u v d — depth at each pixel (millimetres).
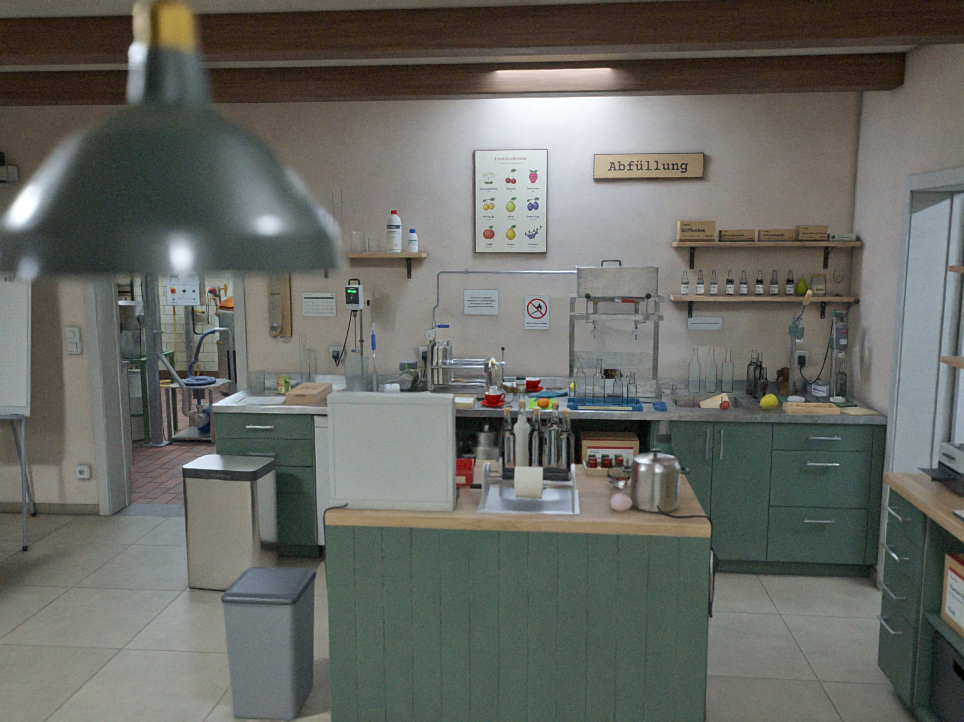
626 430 5003
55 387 5320
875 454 4231
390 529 2710
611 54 4042
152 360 7107
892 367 4111
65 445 5372
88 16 3349
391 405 2700
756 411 4305
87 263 548
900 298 4025
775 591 4224
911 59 3975
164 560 4648
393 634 2763
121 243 548
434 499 2732
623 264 4872
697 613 2654
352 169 4941
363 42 3262
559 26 3185
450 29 3224
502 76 4231
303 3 3157
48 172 600
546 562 2677
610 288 4482
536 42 3201
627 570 2655
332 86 4319
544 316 4955
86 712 3170
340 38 3268
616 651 2699
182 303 9438
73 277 550
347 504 2759
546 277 4925
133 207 558
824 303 4791
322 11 3260
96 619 3937
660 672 2694
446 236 4946
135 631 3814
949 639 2759
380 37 3253
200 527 4208
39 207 574
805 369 4861
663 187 4787
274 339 5138
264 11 3269
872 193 4437
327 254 643
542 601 2697
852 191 4694
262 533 4213
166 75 632
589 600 2681
